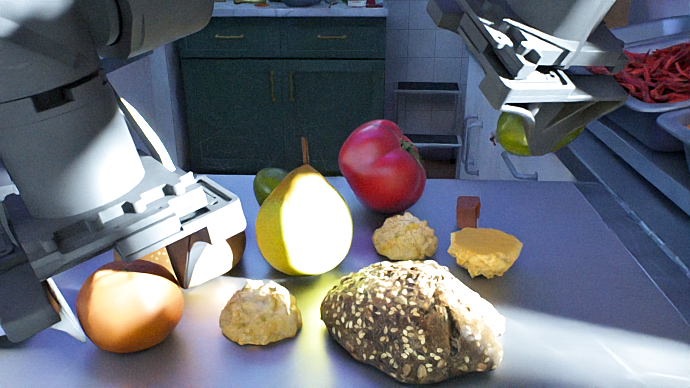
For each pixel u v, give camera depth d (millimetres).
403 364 336
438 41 3239
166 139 2988
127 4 270
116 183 275
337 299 378
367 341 350
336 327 370
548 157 907
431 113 3395
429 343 337
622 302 423
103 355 370
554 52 323
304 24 2771
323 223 423
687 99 656
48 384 345
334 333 370
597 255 489
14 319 245
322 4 2952
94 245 254
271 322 377
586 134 814
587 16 323
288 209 422
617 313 410
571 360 363
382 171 524
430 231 492
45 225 266
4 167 529
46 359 367
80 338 345
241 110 2960
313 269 437
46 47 242
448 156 3486
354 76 2855
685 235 520
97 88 265
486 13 339
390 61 3299
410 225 484
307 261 430
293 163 3041
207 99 2951
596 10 309
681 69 725
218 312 414
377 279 377
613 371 353
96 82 265
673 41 884
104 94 270
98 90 266
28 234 261
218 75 2900
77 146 260
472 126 1494
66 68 250
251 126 2988
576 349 373
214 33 2824
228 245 447
